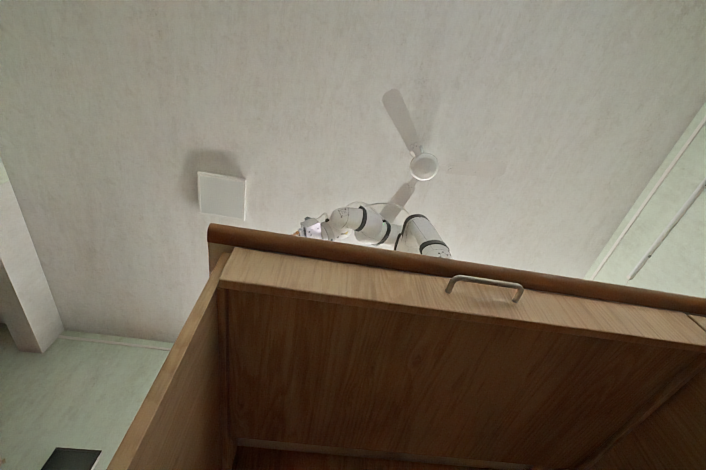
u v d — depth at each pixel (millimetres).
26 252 3333
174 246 3410
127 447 335
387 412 723
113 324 3984
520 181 3042
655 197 2960
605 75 2584
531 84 2619
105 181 3043
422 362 637
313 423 745
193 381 485
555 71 2571
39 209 3191
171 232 3324
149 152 2905
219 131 2813
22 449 3028
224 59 2532
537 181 3041
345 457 973
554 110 2720
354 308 566
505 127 2793
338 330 593
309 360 634
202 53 2511
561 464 840
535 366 645
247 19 2399
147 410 366
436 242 977
